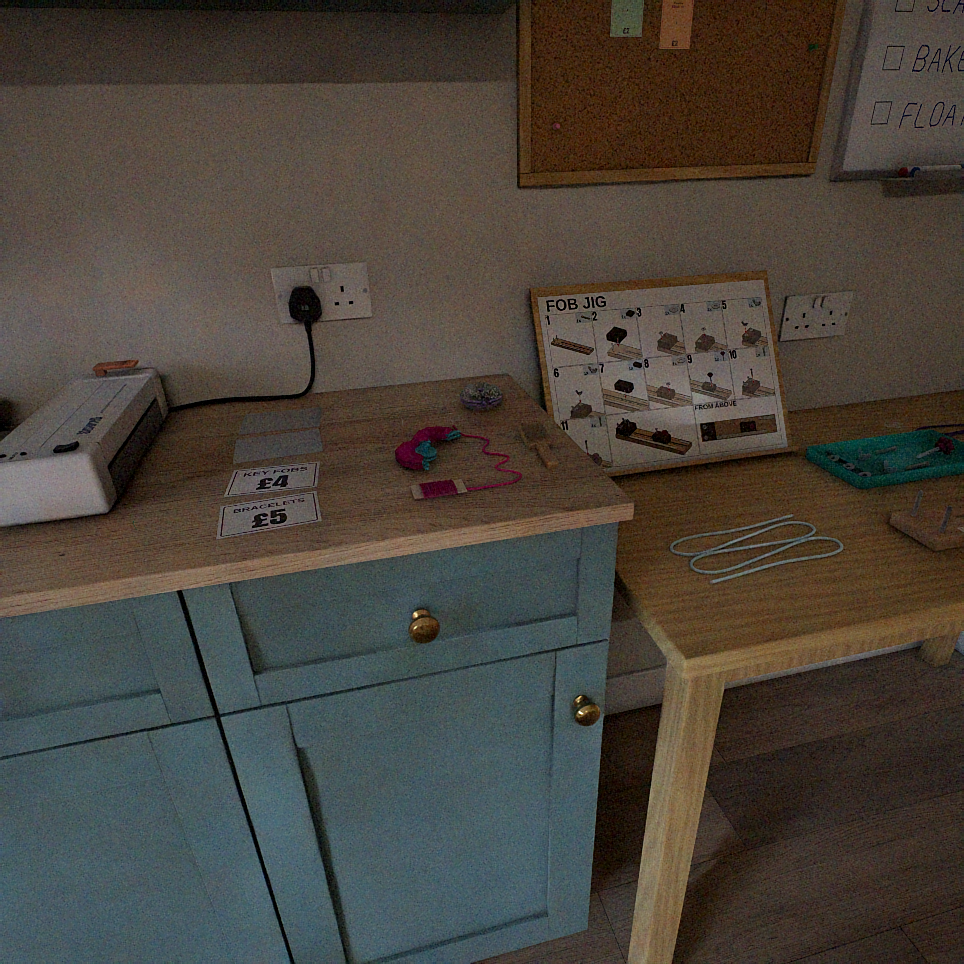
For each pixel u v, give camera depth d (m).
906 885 1.173
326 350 1.028
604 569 0.718
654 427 1.057
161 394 0.929
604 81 0.942
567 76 0.927
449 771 0.814
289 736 0.715
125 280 0.918
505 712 0.791
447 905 0.939
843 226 1.150
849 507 0.928
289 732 0.712
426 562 0.657
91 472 0.654
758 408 1.096
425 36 0.875
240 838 0.767
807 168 1.069
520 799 0.872
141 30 0.801
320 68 0.863
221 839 0.760
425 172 0.949
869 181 1.124
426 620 0.654
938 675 1.641
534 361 1.122
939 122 1.098
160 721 0.665
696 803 0.823
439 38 0.880
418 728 0.768
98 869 0.745
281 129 0.882
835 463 1.014
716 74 0.975
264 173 0.901
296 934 0.872
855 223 1.153
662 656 1.533
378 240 0.975
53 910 0.756
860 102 1.050
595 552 0.704
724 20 0.944
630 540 0.866
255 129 0.875
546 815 0.902
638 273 1.097
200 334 0.973
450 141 0.939
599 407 1.039
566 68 0.922
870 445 1.106
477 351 1.089
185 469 0.788
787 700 1.582
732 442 1.083
